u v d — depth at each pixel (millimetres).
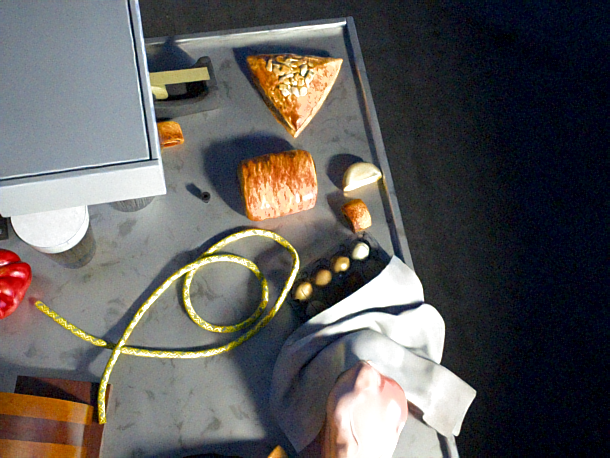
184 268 962
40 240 816
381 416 828
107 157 370
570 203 2086
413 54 2173
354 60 1103
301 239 1011
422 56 2175
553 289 2000
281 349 951
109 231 981
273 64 1050
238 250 995
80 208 833
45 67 381
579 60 2240
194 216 1002
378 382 836
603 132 2172
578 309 1991
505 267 2002
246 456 915
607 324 1988
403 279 974
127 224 987
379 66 2147
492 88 2171
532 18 2266
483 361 1914
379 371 858
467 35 2217
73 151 368
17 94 374
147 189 399
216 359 947
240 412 931
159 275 972
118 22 394
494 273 1993
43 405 794
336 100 1083
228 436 920
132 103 380
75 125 373
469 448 1841
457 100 2144
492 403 1883
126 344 939
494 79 2182
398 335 950
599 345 1967
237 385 940
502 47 2220
